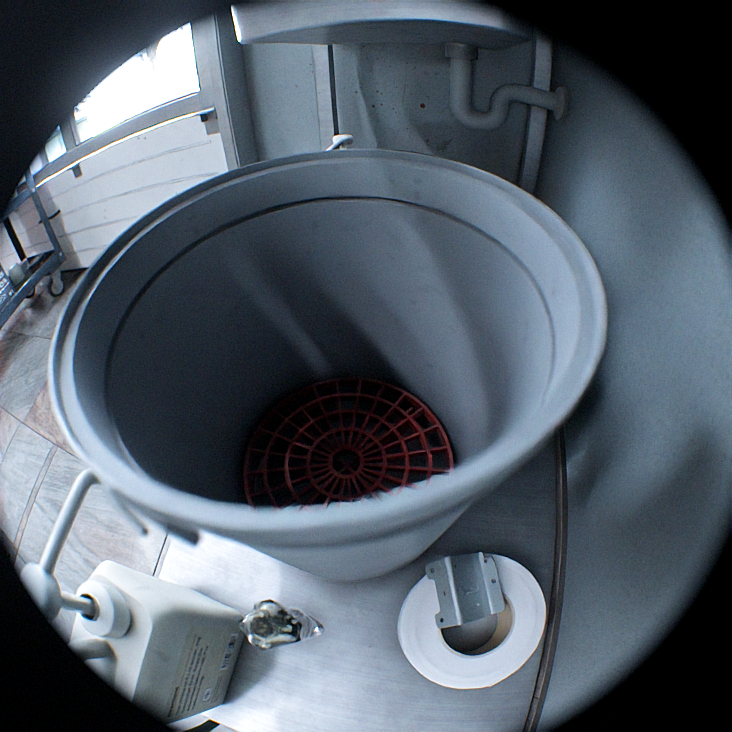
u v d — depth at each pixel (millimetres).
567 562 341
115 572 208
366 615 338
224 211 269
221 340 339
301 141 764
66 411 112
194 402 311
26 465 620
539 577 346
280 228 310
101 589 166
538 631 264
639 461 250
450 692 268
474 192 236
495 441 266
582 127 367
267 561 380
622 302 316
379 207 298
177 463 239
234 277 316
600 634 209
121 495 90
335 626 330
